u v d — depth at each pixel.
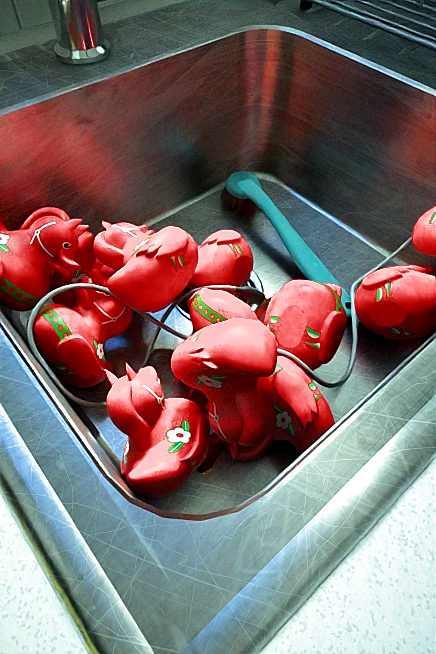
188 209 0.562
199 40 0.454
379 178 0.480
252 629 0.158
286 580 0.168
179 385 0.413
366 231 0.527
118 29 0.468
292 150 0.555
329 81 0.471
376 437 0.203
